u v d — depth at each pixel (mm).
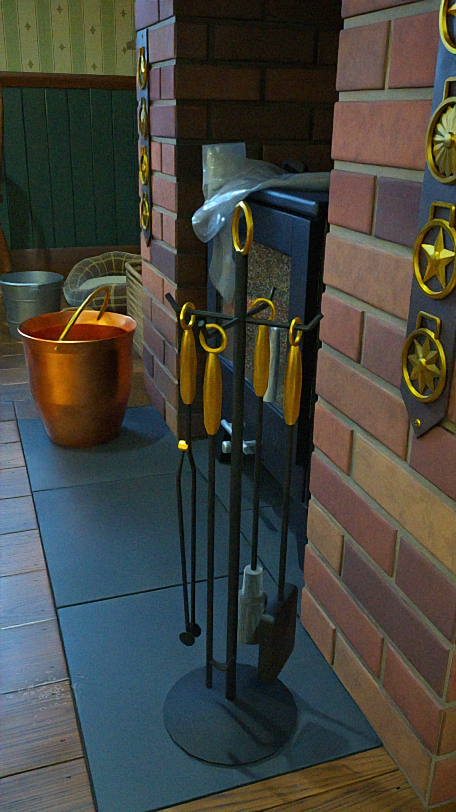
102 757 885
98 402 1641
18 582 1211
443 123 653
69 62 3083
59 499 1472
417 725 821
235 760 876
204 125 1501
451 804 834
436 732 787
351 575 937
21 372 2186
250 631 948
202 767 874
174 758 886
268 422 1256
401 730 860
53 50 3048
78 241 3358
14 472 1579
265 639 836
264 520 1411
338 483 946
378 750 903
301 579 1235
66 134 3179
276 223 1135
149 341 1915
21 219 3242
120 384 1669
